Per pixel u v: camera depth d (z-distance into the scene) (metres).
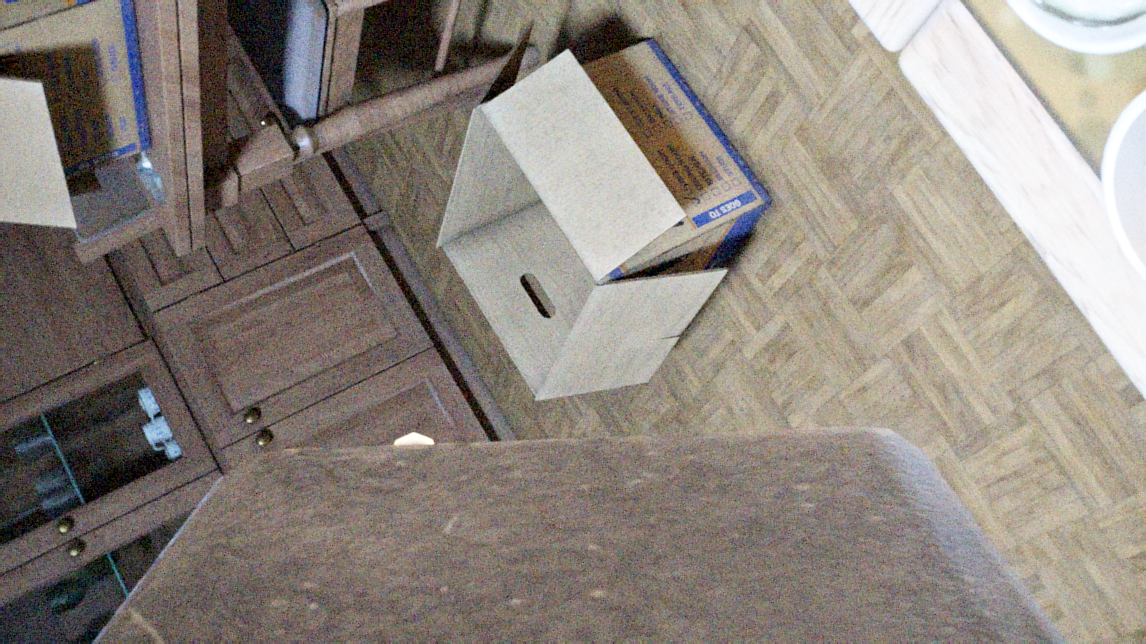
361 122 1.998
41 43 1.413
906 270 1.565
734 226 1.749
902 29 0.536
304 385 2.933
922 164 1.461
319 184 3.182
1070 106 0.475
